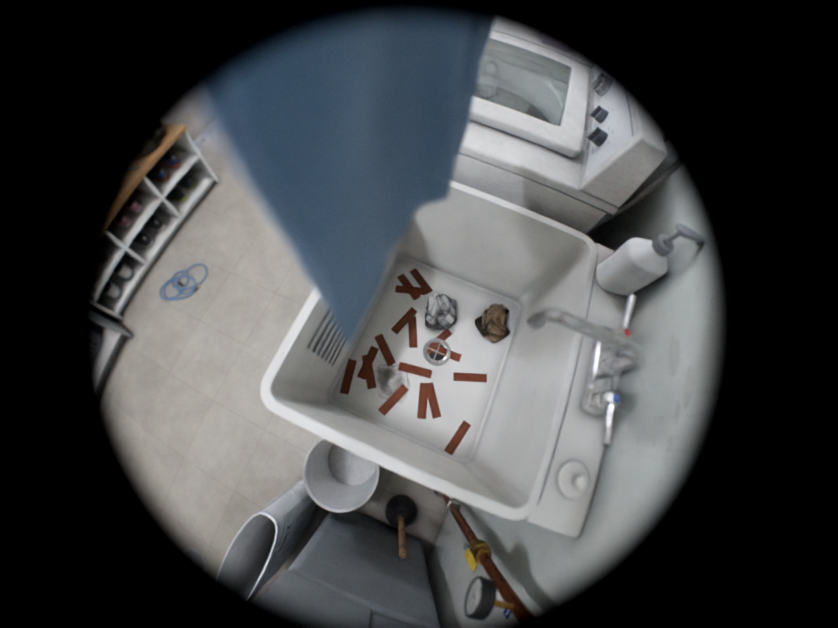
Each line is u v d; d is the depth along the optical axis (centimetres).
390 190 21.9
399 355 83.3
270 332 137.3
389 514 109.0
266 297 143.0
